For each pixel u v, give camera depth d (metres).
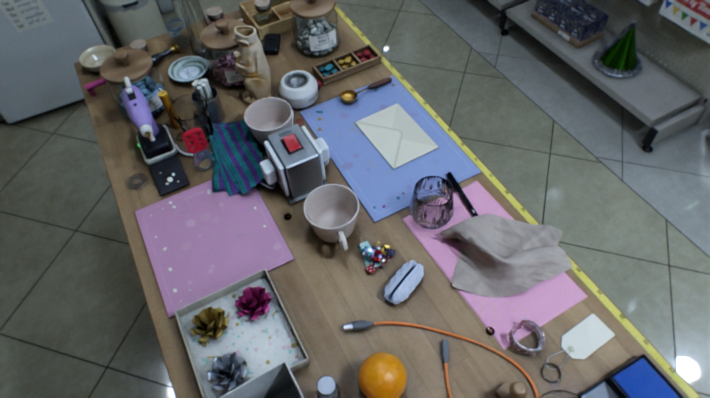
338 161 1.101
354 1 3.072
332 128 1.163
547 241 0.948
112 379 1.752
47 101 2.496
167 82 1.292
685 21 2.057
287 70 1.300
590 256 1.954
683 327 1.772
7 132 2.513
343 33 1.384
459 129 2.391
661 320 1.791
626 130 2.339
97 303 1.928
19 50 2.282
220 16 1.342
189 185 1.084
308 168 0.998
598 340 0.841
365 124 1.161
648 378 0.790
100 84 1.260
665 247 1.964
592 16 2.401
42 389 1.743
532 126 2.381
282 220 1.018
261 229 1.003
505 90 2.538
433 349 0.846
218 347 0.863
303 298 0.913
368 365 0.772
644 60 2.367
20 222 2.176
